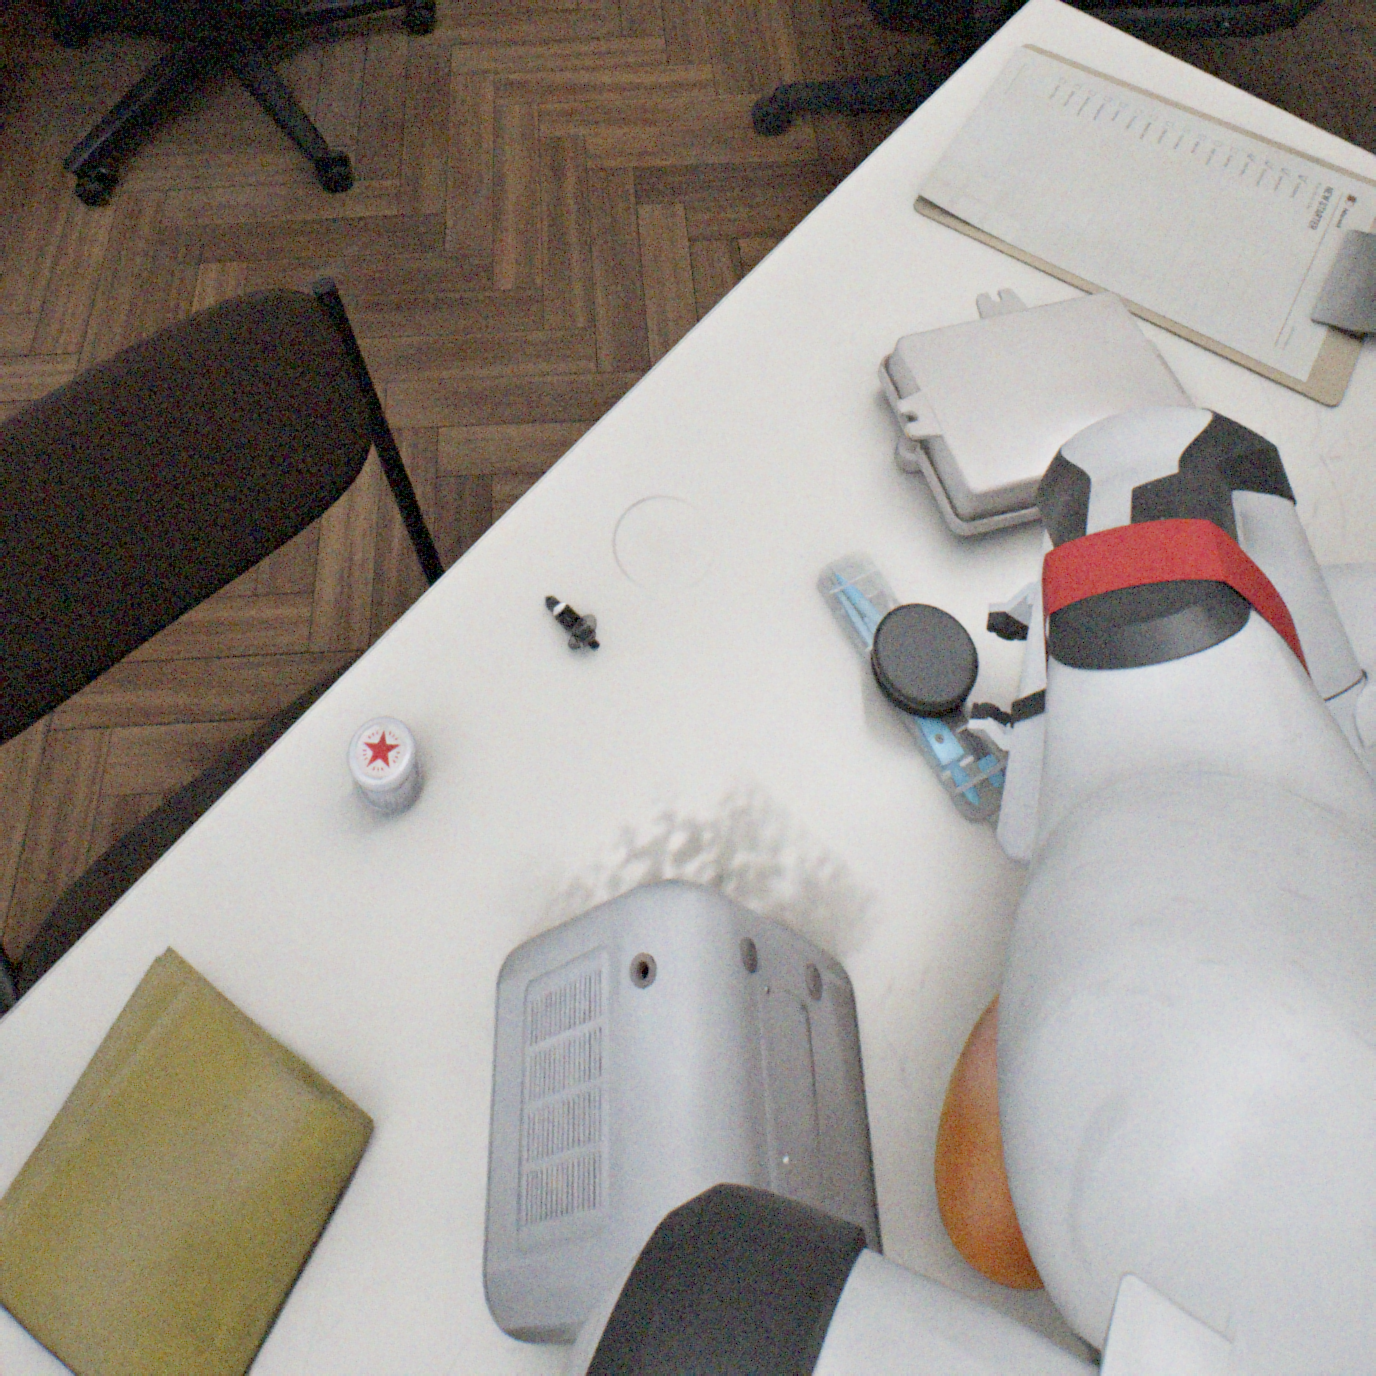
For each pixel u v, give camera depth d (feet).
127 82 7.666
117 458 3.347
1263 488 1.931
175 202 7.073
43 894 4.985
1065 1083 0.988
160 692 5.429
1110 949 1.032
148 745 5.301
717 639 3.073
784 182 6.997
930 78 6.957
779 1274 0.946
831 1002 2.542
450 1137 2.515
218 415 3.471
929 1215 2.422
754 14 7.824
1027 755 2.517
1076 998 1.016
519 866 2.792
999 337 3.315
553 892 2.760
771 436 3.397
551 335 6.440
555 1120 2.349
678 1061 2.204
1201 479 1.796
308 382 3.595
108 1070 2.589
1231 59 7.445
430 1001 2.650
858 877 2.758
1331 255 3.680
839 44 7.637
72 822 5.136
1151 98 4.075
